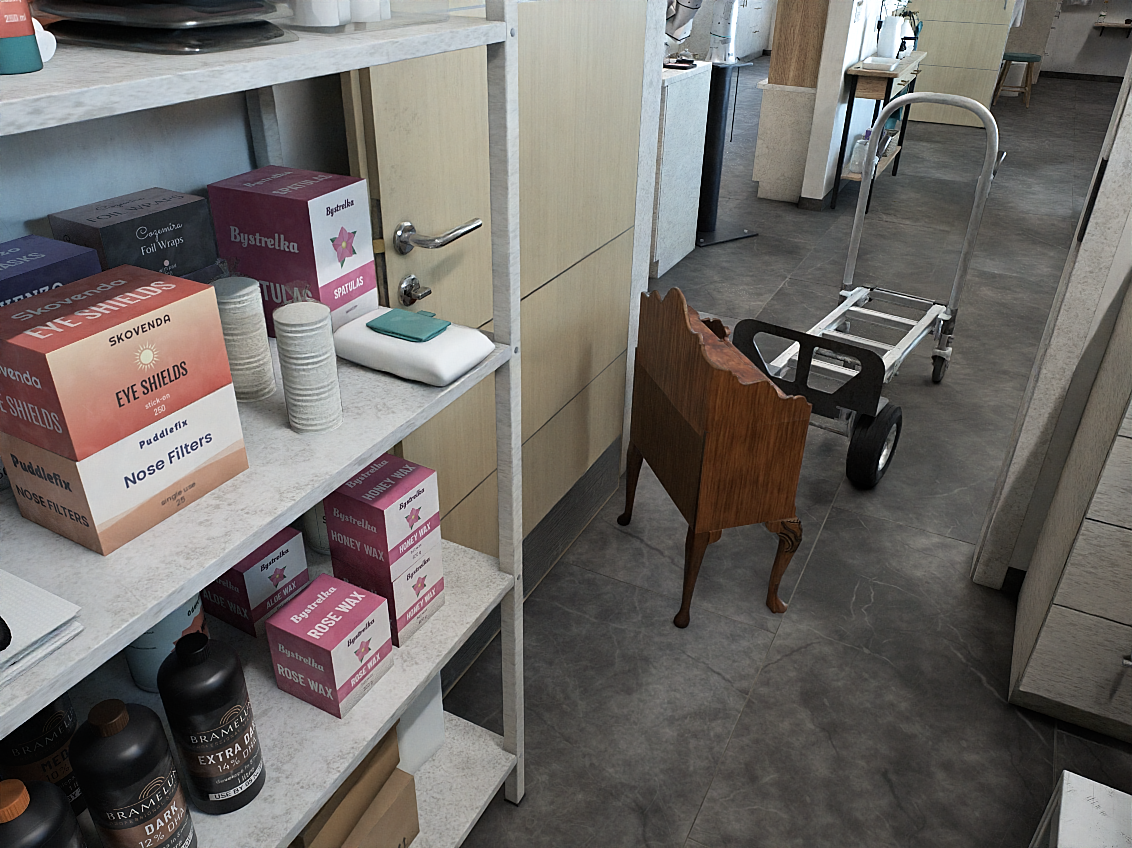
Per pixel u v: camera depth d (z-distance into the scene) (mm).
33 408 726
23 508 819
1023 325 3716
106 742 840
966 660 2009
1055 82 9679
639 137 2152
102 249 936
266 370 1031
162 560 777
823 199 5126
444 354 1052
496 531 1908
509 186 1077
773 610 2133
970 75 7242
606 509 2502
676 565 2288
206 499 859
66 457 737
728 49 4267
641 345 2146
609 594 2185
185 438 826
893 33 4949
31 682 652
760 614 2131
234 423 875
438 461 1613
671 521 2456
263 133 1219
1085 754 1785
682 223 4253
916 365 3359
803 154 5154
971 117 7371
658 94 2190
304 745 1092
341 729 1115
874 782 1718
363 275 1196
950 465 2737
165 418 799
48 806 784
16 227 981
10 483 810
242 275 1161
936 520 2482
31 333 714
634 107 2018
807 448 2812
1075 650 1706
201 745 945
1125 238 1773
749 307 3840
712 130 4460
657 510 2501
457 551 1432
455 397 1086
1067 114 8004
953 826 1637
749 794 1690
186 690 910
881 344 2867
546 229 1774
